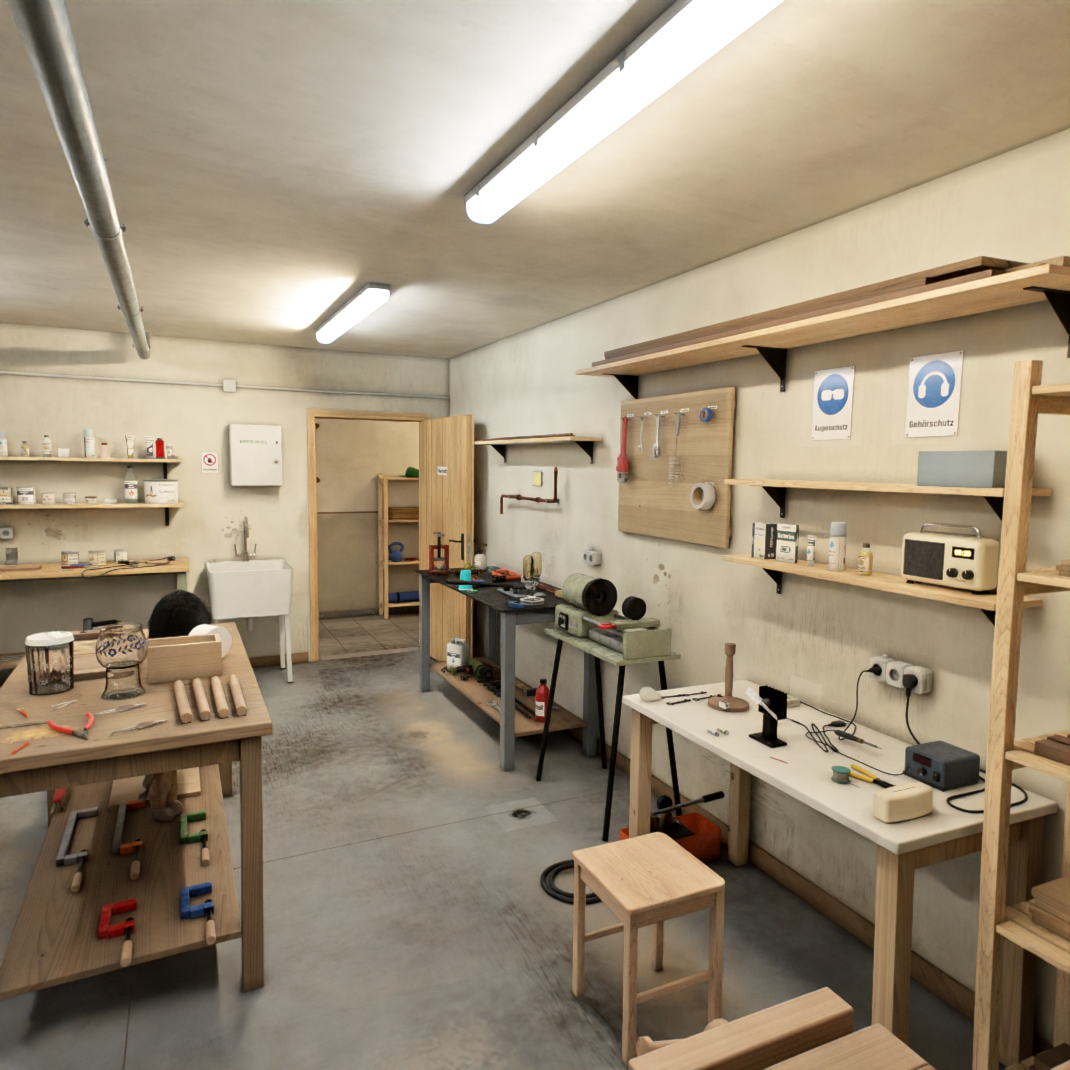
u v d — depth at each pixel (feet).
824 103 6.200
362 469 26.305
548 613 13.638
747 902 9.612
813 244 9.275
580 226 9.360
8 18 5.263
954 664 7.766
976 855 7.646
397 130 6.757
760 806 10.416
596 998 7.877
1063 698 6.853
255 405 19.465
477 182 7.951
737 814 10.389
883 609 8.504
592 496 14.324
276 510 19.913
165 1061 7.077
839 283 8.933
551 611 13.660
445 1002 7.796
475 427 19.791
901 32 5.223
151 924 7.980
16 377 17.333
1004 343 7.223
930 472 7.238
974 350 7.484
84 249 10.901
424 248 10.415
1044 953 5.898
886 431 8.401
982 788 7.129
